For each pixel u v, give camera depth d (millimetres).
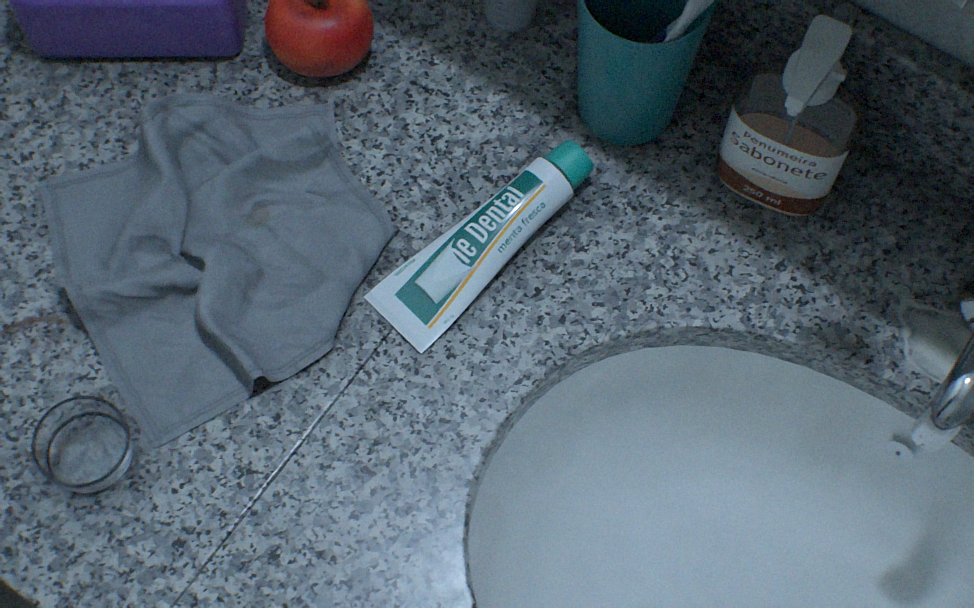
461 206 921
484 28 976
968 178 905
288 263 901
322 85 955
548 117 949
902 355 885
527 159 937
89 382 868
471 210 920
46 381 867
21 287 892
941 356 885
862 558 1002
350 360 877
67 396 864
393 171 930
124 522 833
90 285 859
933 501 962
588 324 889
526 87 958
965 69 852
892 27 863
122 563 824
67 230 907
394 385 871
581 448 1006
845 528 1008
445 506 841
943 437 776
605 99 890
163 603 815
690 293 899
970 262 912
